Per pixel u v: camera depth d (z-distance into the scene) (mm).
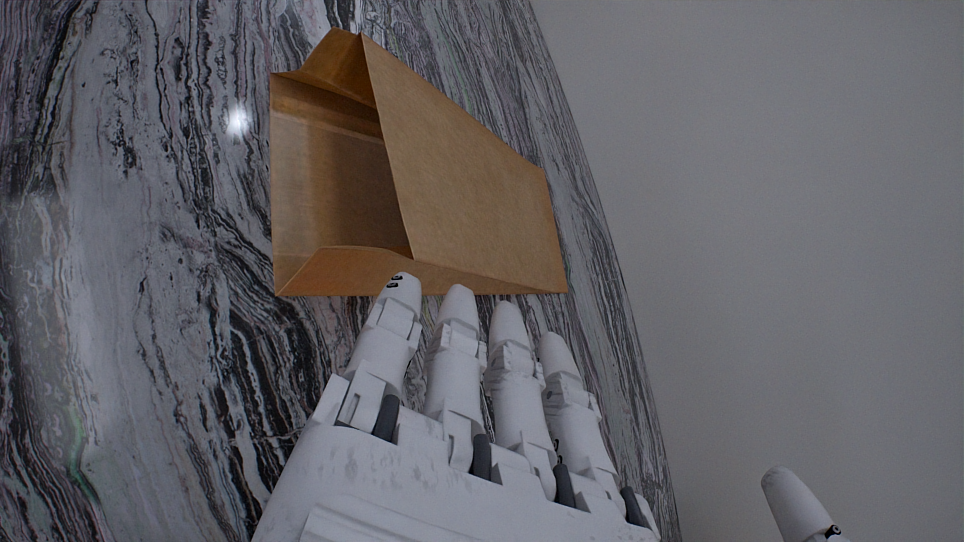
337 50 204
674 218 500
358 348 96
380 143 275
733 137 443
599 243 516
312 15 249
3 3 91
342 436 62
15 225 104
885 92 332
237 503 154
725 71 433
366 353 93
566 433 114
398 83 224
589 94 534
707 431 509
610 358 468
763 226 440
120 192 144
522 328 151
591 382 422
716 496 509
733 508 496
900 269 353
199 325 163
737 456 488
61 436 105
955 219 306
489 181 308
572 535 65
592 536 68
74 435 109
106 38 141
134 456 127
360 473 55
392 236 266
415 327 112
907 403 356
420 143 223
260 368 182
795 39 379
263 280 193
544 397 134
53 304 114
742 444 483
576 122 551
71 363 116
